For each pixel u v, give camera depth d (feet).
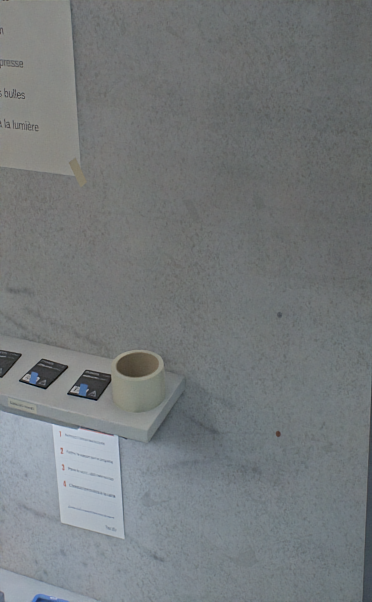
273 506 6.023
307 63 5.124
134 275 5.933
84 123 5.761
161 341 5.995
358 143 5.141
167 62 5.437
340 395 5.616
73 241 6.037
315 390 5.671
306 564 6.051
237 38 5.236
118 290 6.010
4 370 6.069
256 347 5.743
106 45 5.556
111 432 5.632
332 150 5.208
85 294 6.117
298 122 5.238
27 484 6.781
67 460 6.560
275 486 5.974
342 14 4.977
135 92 5.570
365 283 5.355
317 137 5.220
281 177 5.368
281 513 6.014
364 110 5.077
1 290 6.373
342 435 5.687
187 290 5.816
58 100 5.777
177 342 5.951
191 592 6.481
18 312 6.370
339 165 5.217
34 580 6.995
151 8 5.381
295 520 5.988
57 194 5.982
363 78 5.030
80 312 6.173
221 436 6.024
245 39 5.220
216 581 6.371
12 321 6.412
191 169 5.572
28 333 6.388
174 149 5.577
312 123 5.208
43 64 5.745
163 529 6.419
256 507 6.075
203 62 5.353
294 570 6.100
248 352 5.774
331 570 5.991
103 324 6.130
